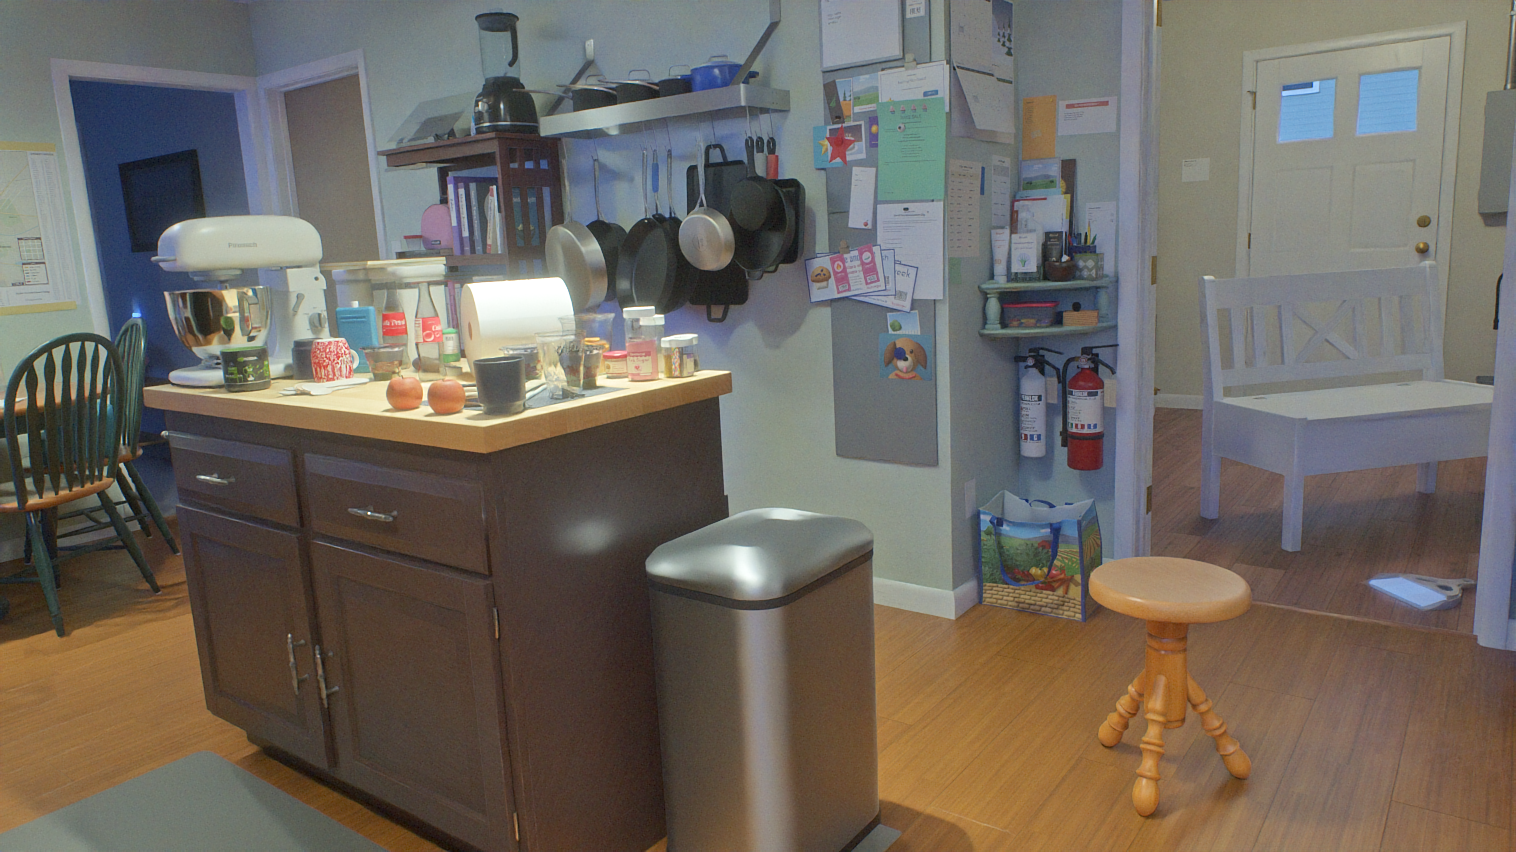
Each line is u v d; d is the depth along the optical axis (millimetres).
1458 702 2431
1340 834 1944
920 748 2347
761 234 3148
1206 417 3949
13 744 2603
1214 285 3896
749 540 1834
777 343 3350
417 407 1812
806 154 3157
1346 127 5543
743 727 1726
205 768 2390
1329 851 1894
